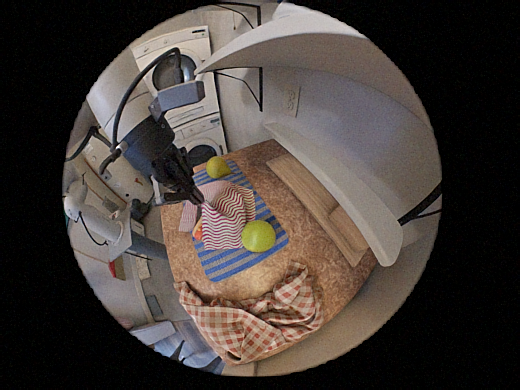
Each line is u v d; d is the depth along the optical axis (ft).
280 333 0.372
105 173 2.053
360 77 0.271
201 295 0.609
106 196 2.511
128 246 0.925
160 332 0.985
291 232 0.902
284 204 1.059
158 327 1.103
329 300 0.525
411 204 0.358
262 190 1.160
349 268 0.648
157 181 0.387
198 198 0.684
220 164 1.100
